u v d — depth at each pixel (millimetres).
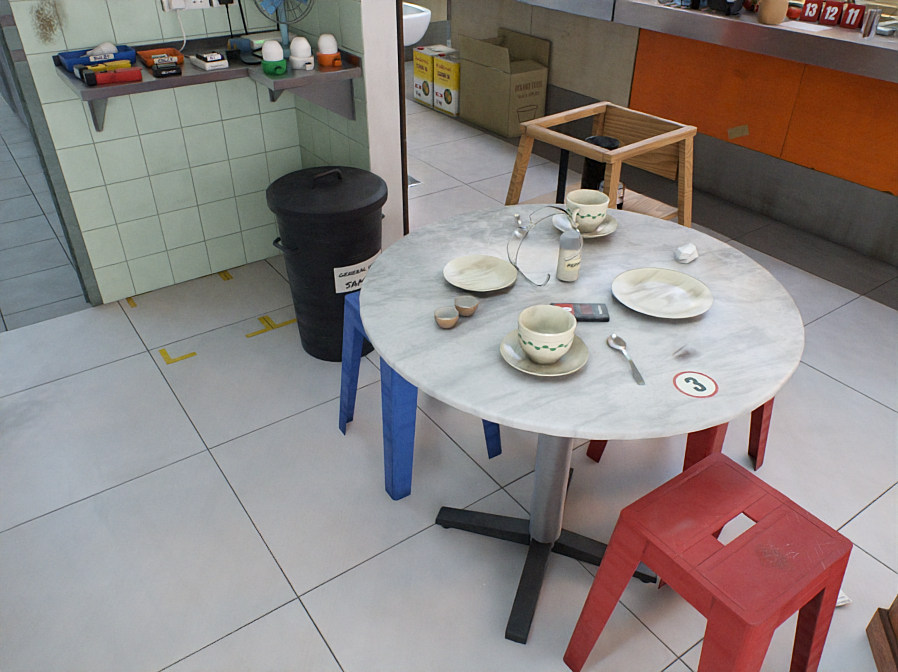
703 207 3462
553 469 1535
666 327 1215
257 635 1547
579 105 4134
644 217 1589
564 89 4193
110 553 1727
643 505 1250
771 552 1166
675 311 1242
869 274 2906
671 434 1008
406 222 2616
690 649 1524
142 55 2303
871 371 2353
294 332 2537
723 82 3336
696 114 3512
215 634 1548
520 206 1637
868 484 1927
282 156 2829
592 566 1700
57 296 2740
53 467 1971
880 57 2564
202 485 1916
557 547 1681
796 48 2800
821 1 2901
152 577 1670
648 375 1101
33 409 2178
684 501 1259
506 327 1213
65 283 2824
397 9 2204
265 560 1712
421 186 3674
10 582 1657
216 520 1815
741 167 3397
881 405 2208
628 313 1252
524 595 1574
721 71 3327
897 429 2115
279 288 2798
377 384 2287
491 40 4406
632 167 3911
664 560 1172
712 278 1358
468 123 4554
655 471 1965
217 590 1641
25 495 1884
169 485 1915
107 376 2318
